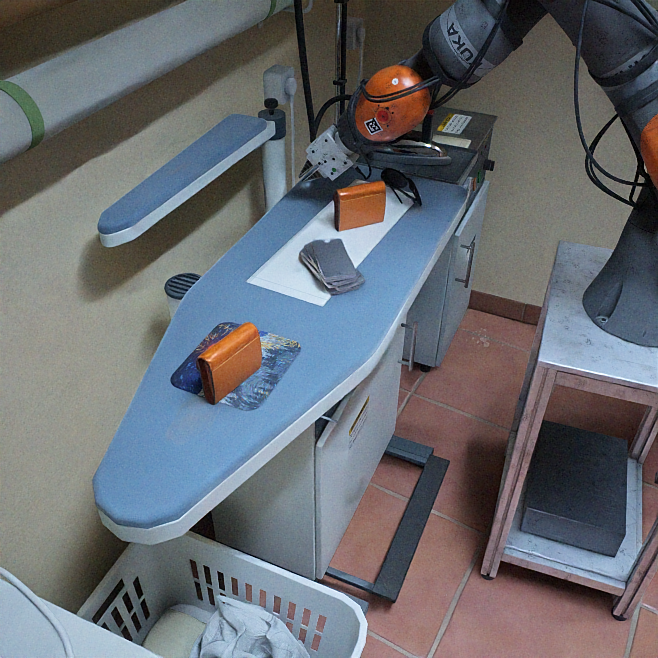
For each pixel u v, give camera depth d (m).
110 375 1.481
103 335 1.421
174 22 1.210
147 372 1.161
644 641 1.727
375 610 1.785
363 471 1.848
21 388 1.239
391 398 1.936
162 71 1.198
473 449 2.208
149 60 1.148
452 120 2.193
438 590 1.830
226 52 1.566
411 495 2.067
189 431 1.057
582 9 1.052
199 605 1.773
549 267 2.533
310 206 1.599
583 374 1.338
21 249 1.151
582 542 1.744
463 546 1.934
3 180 1.078
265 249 1.456
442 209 1.593
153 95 1.365
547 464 1.843
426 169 1.789
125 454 1.021
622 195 2.269
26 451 1.296
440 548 1.928
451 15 1.213
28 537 1.369
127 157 1.341
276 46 1.773
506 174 2.390
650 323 1.368
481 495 2.069
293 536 1.653
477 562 1.895
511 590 1.831
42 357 1.268
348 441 1.604
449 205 1.607
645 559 1.595
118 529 0.958
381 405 1.837
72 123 1.042
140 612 1.686
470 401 2.375
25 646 0.839
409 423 2.293
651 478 2.123
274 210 1.583
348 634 1.544
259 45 1.693
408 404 2.361
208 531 1.965
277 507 1.605
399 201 1.616
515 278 2.619
